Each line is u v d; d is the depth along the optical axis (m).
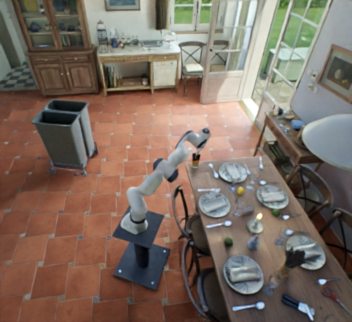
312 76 2.953
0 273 2.547
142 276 2.533
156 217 2.238
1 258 2.660
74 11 4.415
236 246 1.964
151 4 4.577
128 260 2.651
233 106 4.947
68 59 4.626
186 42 5.020
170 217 3.062
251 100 5.127
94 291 2.436
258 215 2.177
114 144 4.050
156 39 4.976
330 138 1.076
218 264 1.859
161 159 1.900
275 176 2.517
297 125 2.943
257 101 5.102
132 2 4.508
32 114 4.642
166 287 2.472
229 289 1.732
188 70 4.901
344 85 2.532
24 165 3.673
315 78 2.909
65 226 2.950
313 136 1.137
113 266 2.615
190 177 2.491
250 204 2.261
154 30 4.881
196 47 5.218
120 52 4.613
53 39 4.421
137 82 5.122
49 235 2.862
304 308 1.641
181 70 5.229
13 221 2.988
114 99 5.077
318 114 2.930
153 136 4.216
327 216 2.937
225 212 2.173
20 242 2.795
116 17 4.638
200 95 5.245
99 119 4.556
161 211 3.123
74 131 3.041
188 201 3.240
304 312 1.632
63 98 5.076
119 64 5.229
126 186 3.410
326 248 1.963
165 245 2.794
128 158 3.814
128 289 2.454
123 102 4.997
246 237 2.022
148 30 4.866
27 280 2.501
